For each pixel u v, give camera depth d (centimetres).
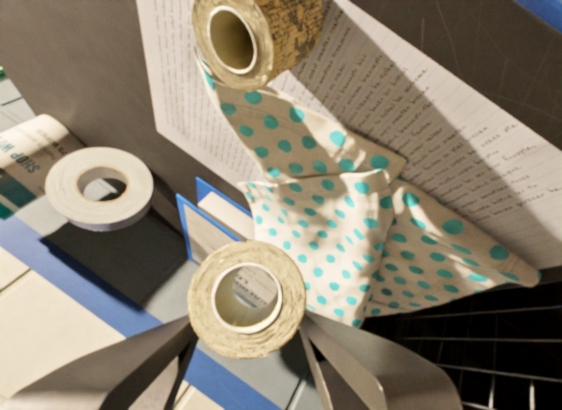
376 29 13.2
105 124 39.2
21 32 32.4
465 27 11.5
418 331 73.9
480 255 18.4
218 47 13.3
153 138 34.4
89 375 6.3
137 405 8.7
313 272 30.6
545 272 18.2
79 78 33.1
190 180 37.7
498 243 18.2
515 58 11.4
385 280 29.3
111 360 7.1
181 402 50.8
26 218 56.2
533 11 10.4
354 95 16.2
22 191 45.6
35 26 29.7
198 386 52.4
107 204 37.9
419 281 26.2
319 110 18.3
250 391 54.8
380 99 15.6
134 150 40.5
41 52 33.4
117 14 21.8
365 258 25.2
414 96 14.5
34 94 45.7
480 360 76.0
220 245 37.9
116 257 58.3
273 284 37.0
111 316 53.1
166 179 42.2
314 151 20.7
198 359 54.4
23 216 56.2
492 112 13.2
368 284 27.8
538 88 11.7
